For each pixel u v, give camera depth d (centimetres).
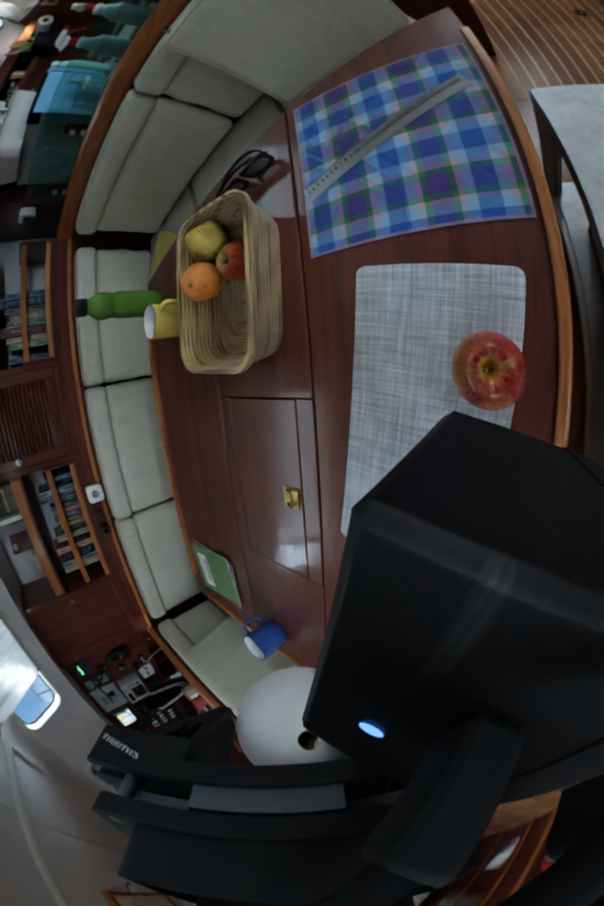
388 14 19.4
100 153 61.8
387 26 23.6
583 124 14.0
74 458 125.6
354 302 39.0
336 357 43.5
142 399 139.0
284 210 41.6
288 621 71.9
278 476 59.3
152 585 151.1
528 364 26.2
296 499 57.2
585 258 45.0
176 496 98.5
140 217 103.0
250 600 82.9
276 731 8.1
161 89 44.3
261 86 46.1
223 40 28.4
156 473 149.2
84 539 138.1
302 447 52.9
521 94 36.1
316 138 32.8
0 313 95.8
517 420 28.6
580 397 66.5
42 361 108.3
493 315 27.3
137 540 143.5
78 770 91.3
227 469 71.7
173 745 6.0
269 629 72.8
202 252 45.3
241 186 45.9
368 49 19.5
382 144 27.4
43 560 115.5
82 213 84.0
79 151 60.1
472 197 23.6
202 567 97.7
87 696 133.7
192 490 89.0
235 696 100.5
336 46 32.3
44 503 121.3
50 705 100.0
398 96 22.2
